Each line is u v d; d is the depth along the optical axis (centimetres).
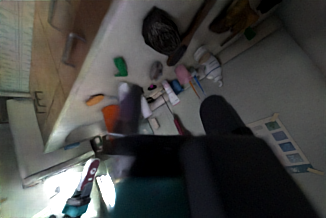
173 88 56.1
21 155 79.5
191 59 43.7
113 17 17.5
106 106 47.2
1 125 108.3
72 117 42.3
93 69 25.0
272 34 41.3
